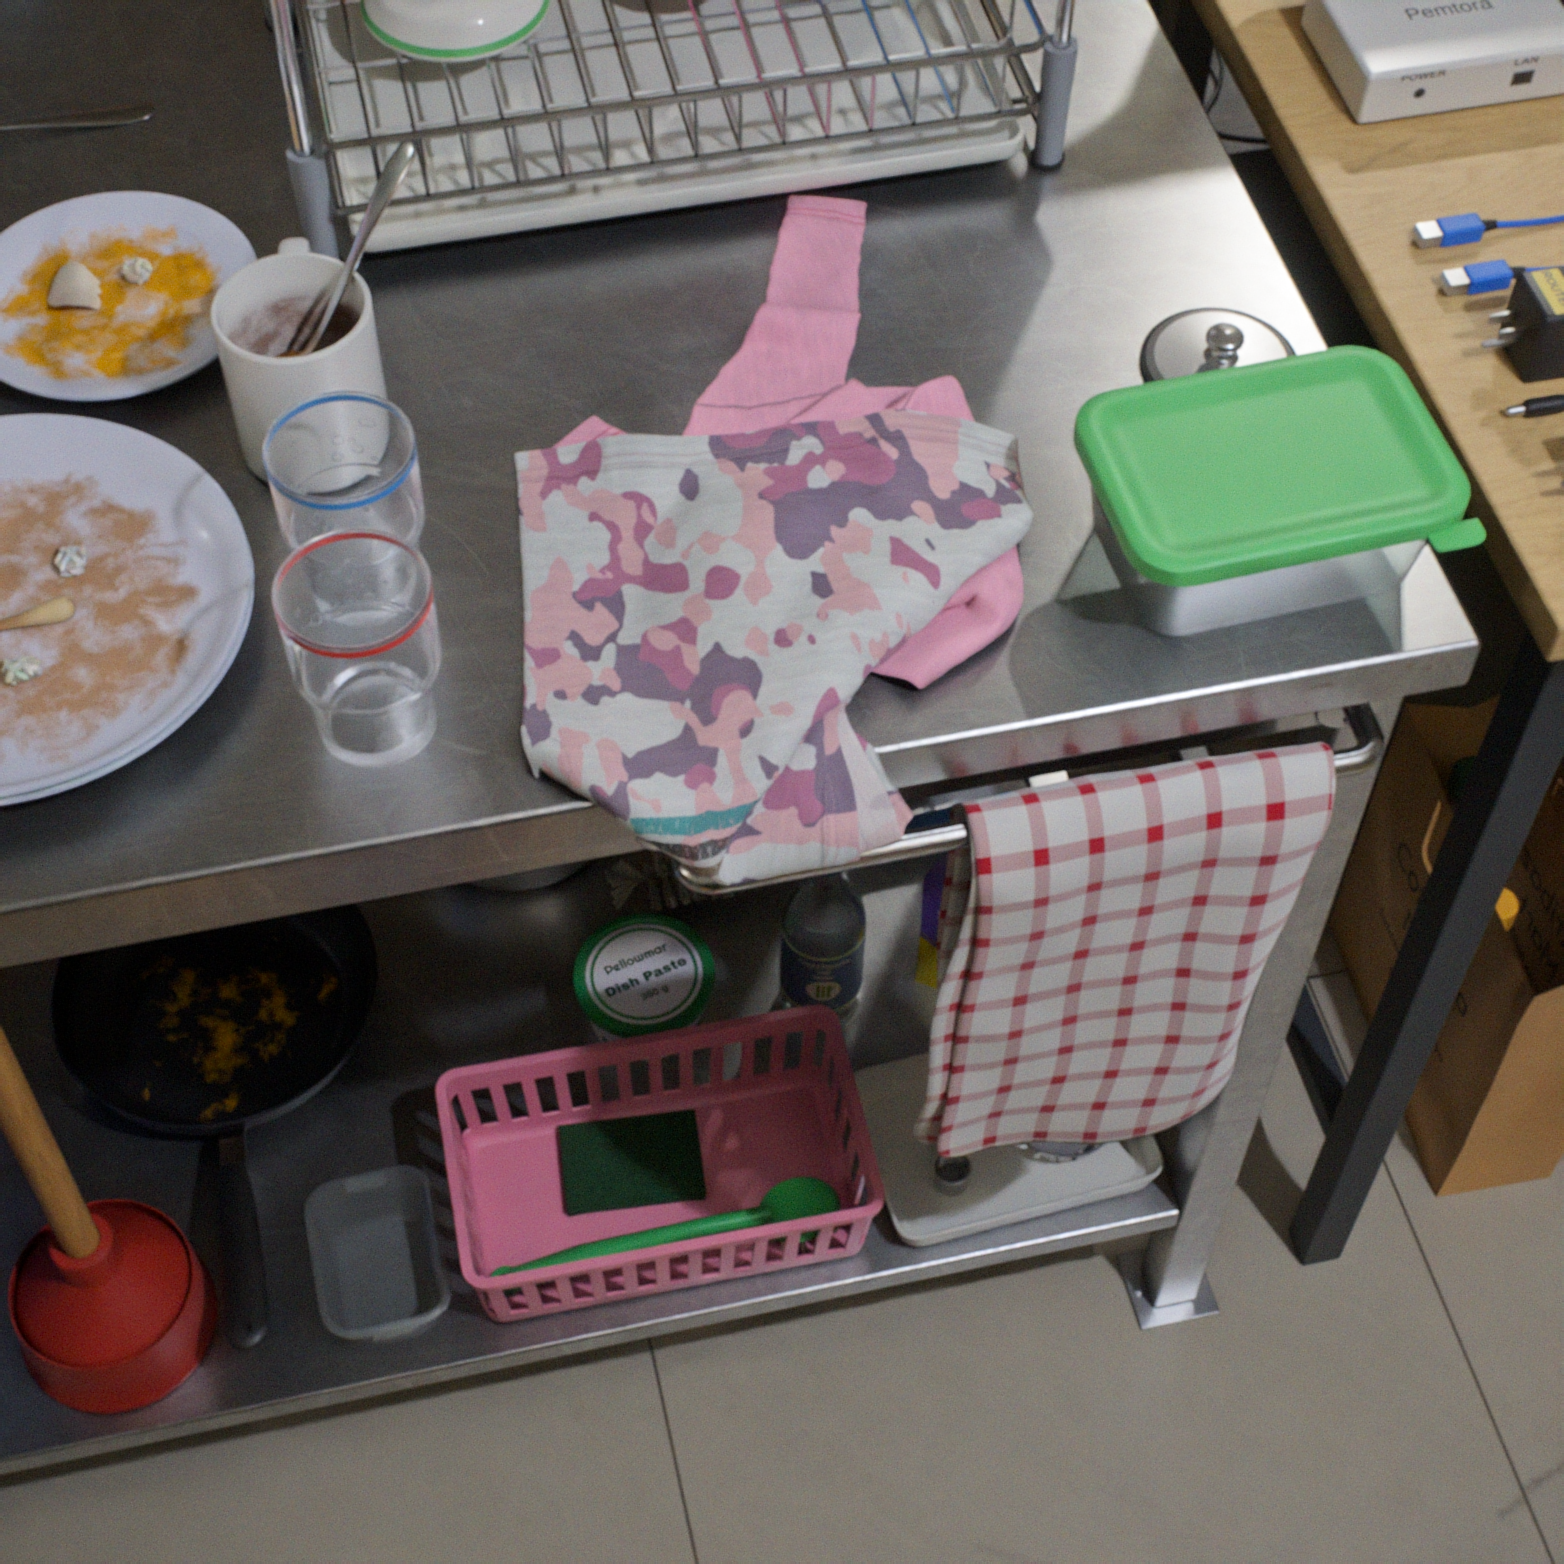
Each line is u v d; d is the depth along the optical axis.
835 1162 1.748
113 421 1.299
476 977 1.846
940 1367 1.831
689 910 1.882
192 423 1.298
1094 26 1.503
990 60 1.437
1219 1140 1.646
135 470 1.252
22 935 1.132
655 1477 1.780
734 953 1.859
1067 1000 1.323
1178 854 1.233
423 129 1.296
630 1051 1.718
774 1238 1.686
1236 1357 1.837
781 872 1.164
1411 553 1.246
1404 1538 1.756
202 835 1.139
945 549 1.205
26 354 1.319
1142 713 1.193
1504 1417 1.810
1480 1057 1.785
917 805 1.942
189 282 1.355
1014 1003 1.313
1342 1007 2.019
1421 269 1.373
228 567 1.208
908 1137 1.762
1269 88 1.468
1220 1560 1.746
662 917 1.812
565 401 1.309
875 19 1.476
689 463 1.265
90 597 1.209
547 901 1.887
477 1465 1.785
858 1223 1.655
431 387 1.315
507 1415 1.808
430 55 1.395
